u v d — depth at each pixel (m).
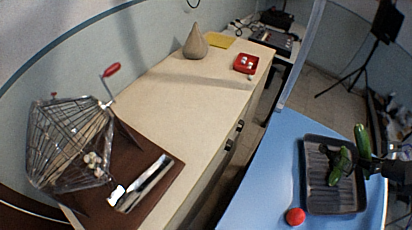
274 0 1.791
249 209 0.408
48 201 0.397
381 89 1.507
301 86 1.839
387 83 1.371
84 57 0.397
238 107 0.543
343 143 0.494
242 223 0.384
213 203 1.056
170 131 0.485
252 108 0.905
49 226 0.295
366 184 0.398
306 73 2.030
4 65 0.166
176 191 0.375
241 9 1.250
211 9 0.873
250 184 0.455
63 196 0.264
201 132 0.483
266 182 0.456
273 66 2.087
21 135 0.270
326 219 0.356
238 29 1.111
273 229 0.365
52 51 0.291
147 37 0.590
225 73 0.660
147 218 0.330
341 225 0.331
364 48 1.392
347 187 0.404
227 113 0.527
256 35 0.948
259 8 1.690
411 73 0.917
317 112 1.571
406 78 1.036
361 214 0.332
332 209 0.372
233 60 0.725
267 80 1.855
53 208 0.410
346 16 1.304
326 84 1.899
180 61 0.721
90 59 0.420
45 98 0.324
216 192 1.106
